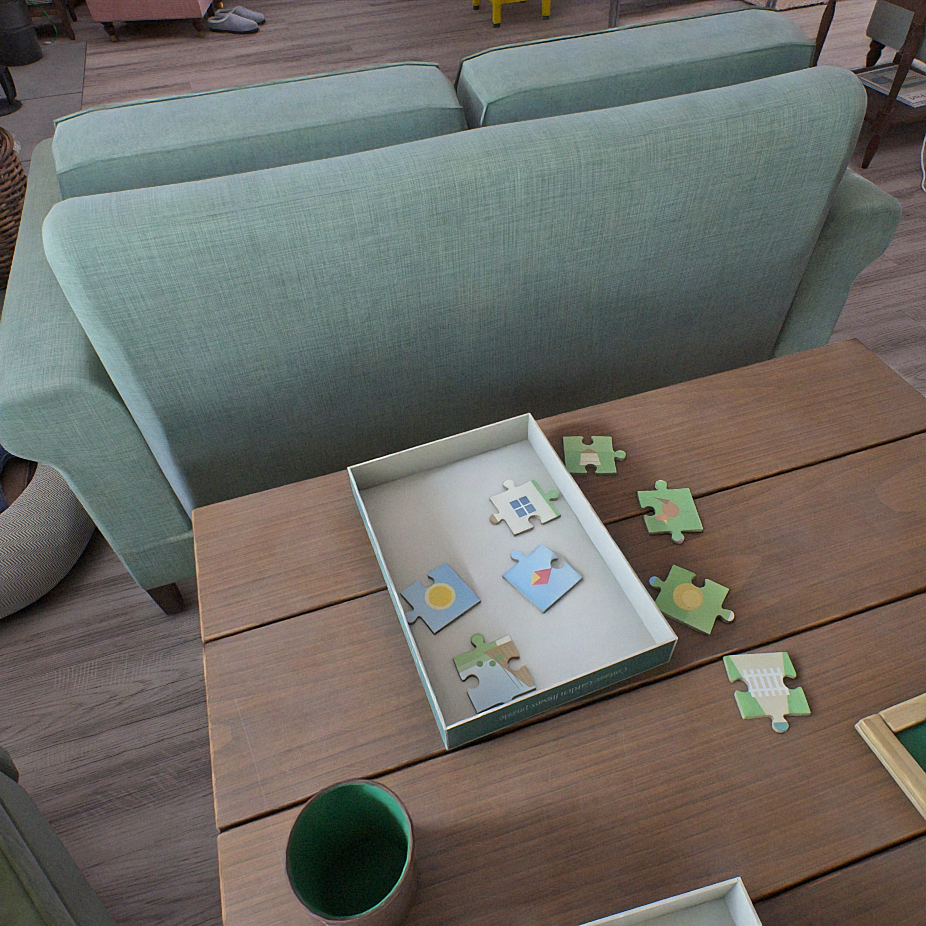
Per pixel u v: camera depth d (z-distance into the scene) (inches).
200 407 42.11
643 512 26.89
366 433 48.13
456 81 43.54
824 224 49.42
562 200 39.67
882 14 119.63
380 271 39.16
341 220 36.62
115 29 158.10
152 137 37.09
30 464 65.50
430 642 23.35
